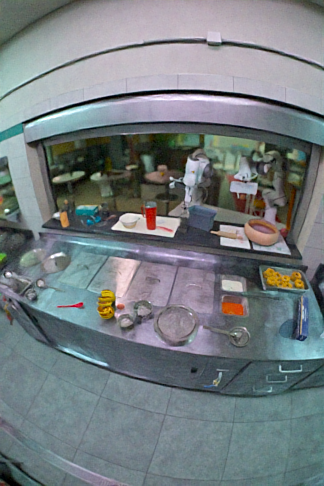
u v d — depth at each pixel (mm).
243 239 1335
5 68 770
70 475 602
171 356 939
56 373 1410
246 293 1082
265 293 1092
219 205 4504
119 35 638
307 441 661
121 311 1032
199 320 891
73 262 1385
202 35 572
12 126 1115
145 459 825
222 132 1016
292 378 839
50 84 886
